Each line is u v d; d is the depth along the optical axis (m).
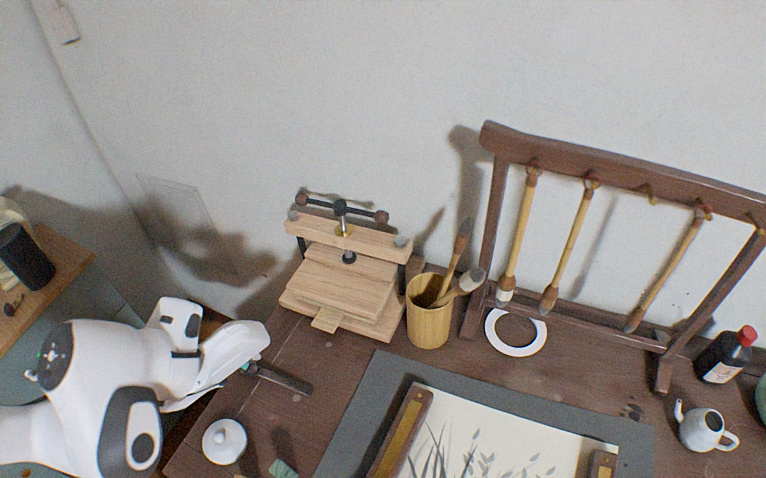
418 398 0.538
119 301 0.932
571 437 0.489
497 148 0.428
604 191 0.499
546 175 0.528
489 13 0.410
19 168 0.850
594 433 0.489
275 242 0.970
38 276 0.727
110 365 0.322
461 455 0.496
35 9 0.733
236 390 0.598
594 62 0.393
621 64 0.378
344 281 0.662
